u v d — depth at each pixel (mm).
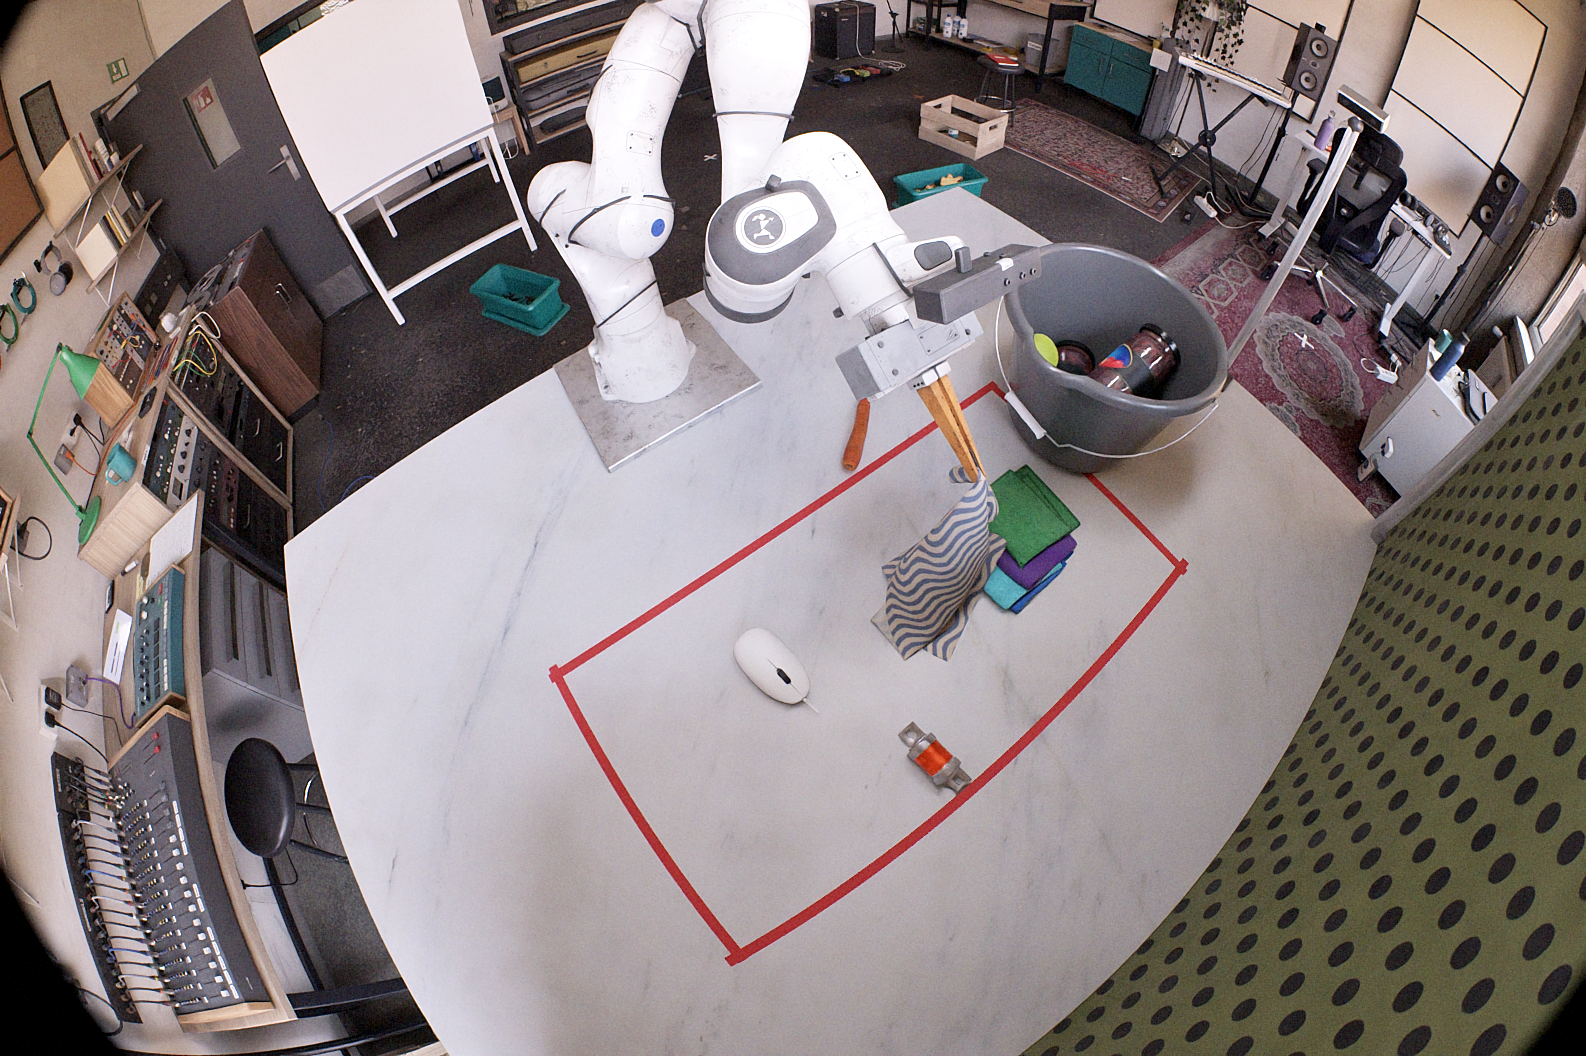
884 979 455
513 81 2963
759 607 727
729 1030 413
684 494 826
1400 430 1557
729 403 916
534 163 3355
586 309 2348
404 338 2320
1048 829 551
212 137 1767
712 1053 392
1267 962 253
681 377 927
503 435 895
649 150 620
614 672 672
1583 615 137
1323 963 194
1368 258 1969
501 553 767
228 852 453
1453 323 2275
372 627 683
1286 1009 181
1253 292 2487
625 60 556
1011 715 638
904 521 798
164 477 902
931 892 517
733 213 437
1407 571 561
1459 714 263
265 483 1528
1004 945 471
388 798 538
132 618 665
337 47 1254
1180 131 3635
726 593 738
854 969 464
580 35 2994
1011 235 1214
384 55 1433
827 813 577
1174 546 762
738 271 451
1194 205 3020
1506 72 910
